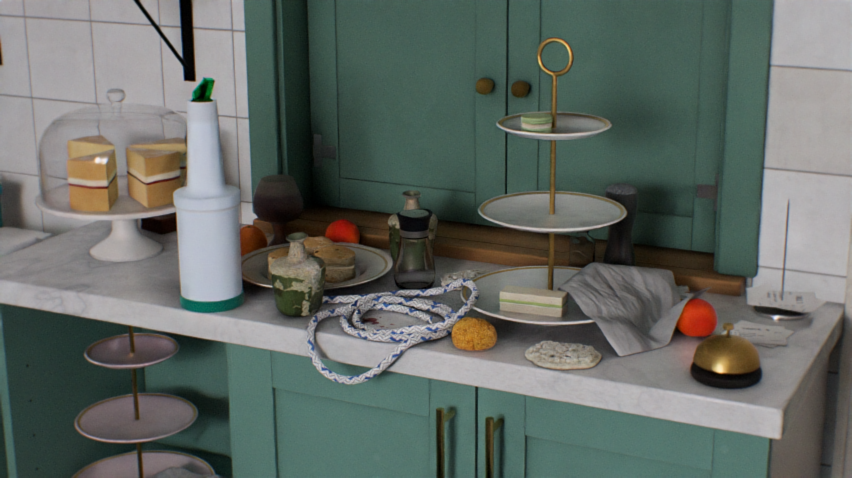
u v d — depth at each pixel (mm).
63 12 2558
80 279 2191
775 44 2013
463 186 2386
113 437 2360
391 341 1913
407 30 2356
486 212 1983
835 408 2115
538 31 2251
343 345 1940
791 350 1877
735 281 2094
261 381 2067
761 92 2024
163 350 2405
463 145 2366
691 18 2141
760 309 2017
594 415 1841
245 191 2484
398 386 1964
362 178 2469
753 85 2026
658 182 2232
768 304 2008
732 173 2074
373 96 2417
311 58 2448
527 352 1859
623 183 2100
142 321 2087
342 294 2113
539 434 1884
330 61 2433
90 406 2474
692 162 2199
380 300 2033
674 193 2225
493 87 2311
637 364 1831
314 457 2071
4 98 2673
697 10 2134
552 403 1863
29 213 2721
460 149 2370
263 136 2418
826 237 2053
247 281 2177
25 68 2631
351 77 2426
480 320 1898
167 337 2450
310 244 2207
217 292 2031
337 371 2003
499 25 2278
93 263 2271
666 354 1866
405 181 2433
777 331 1942
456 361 1867
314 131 2484
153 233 2439
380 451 2016
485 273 2171
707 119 2168
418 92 2377
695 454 1792
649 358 1852
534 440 1899
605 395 1783
